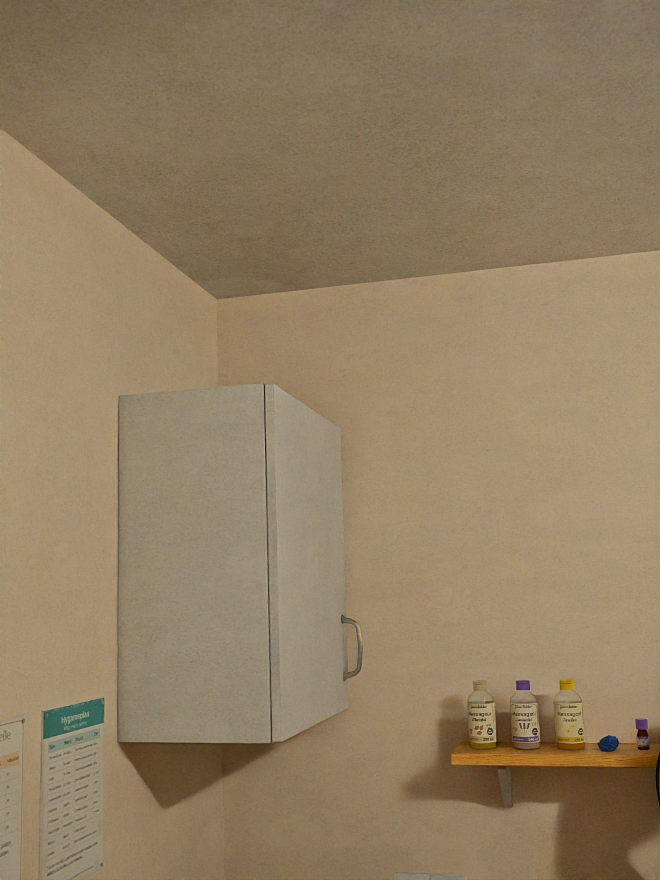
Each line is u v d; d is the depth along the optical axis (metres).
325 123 1.577
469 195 1.881
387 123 1.583
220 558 1.800
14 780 1.469
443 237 2.098
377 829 2.194
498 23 1.314
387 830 2.188
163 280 2.158
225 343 2.459
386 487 2.301
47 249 1.677
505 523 2.219
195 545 1.816
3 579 1.483
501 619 2.191
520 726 2.040
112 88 1.450
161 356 2.119
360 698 2.246
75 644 1.679
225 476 1.821
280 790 2.262
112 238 1.925
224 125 1.574
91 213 1.845
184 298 2.271
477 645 2.196
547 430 2.225
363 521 2.304
